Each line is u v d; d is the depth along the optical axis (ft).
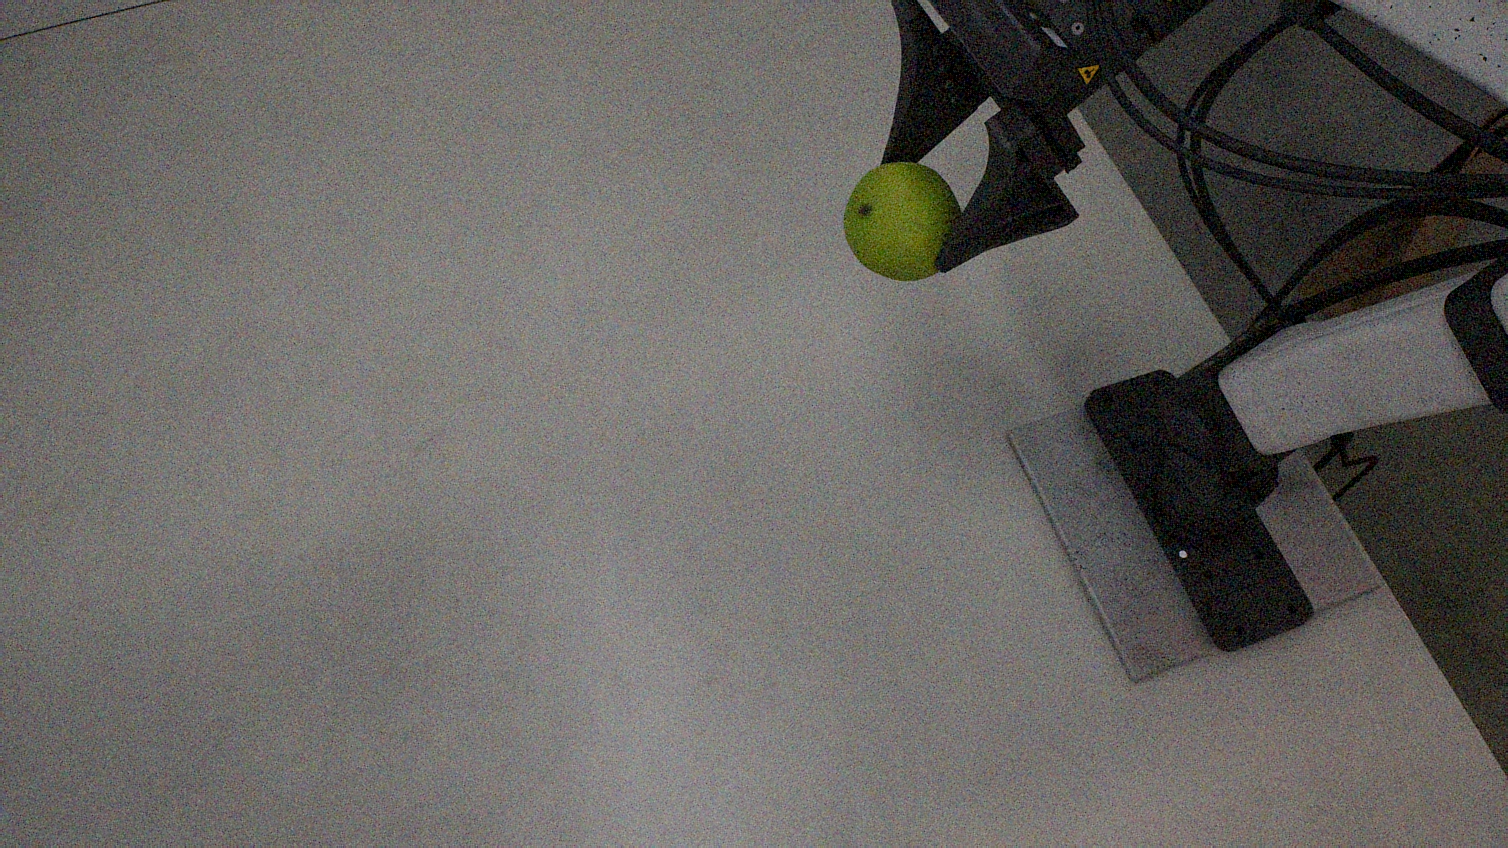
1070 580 2.352
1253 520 2.352
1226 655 2.272
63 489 2.431
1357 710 2.216
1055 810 2.117
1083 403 2.569
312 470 2.462
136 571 2.337
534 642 2.273
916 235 1.930
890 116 3.013
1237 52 1.600
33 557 2.350
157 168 2.901
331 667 2.241
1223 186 5.909
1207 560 2.305
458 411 2.541
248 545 2.371
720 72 3.090
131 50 3.124
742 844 2.082
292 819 2.092
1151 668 2.223
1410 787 2.139
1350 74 6.357
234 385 2.570
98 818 2.085
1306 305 1.982
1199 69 6.352
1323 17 1.460
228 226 2.804
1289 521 2.387
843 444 2.509
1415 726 2.199
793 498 2.441
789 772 2.149
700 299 2.703
